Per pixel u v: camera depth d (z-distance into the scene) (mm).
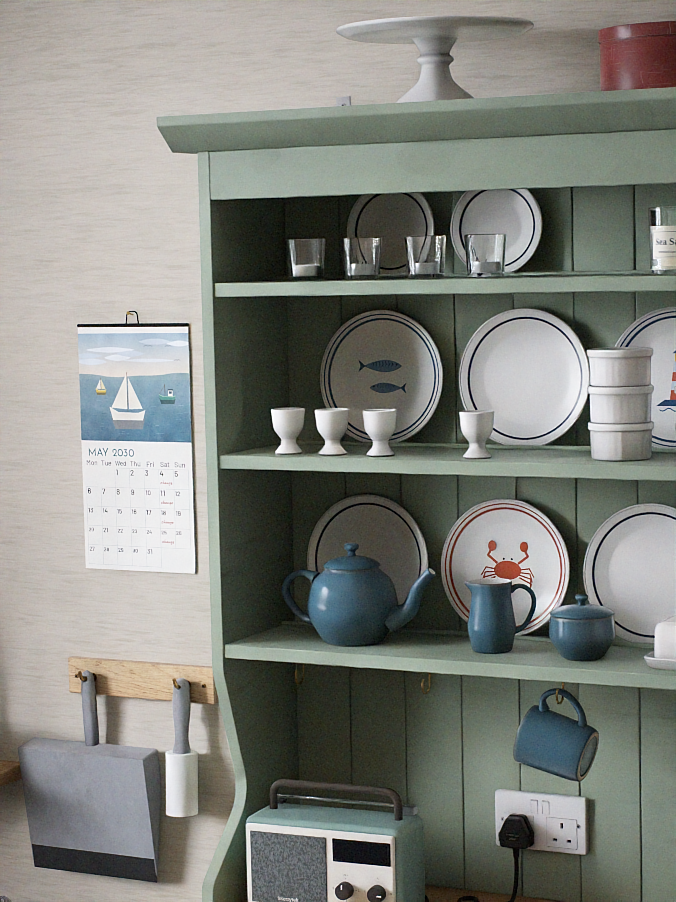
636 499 3113
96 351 3540
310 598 3160
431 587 3272
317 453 3150
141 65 3458
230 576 3199
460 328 3212
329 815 3170
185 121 3079
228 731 3231
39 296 3585
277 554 3330
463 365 3190
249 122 3035
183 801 3474
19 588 3657
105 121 3497
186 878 3560
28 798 3625
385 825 3107
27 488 3631
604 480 3132
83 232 3535
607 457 2929
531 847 3226
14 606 3665
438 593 3267
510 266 3139
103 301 3530
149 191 3472
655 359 3071
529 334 3156
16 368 3619
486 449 3023
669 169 2813
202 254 3138
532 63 3161
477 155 2932
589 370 3102
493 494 3212
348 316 3293
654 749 3135
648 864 3155
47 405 3598
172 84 3435
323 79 3315
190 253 3449
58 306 3570
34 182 3569
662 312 3053
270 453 3168
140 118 3467
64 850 3619
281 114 3009
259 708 3287
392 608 3143
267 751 3313
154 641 3546
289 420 3134
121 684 3563
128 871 3570
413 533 3257
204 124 3067
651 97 2769
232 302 3188
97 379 3544
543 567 3175
